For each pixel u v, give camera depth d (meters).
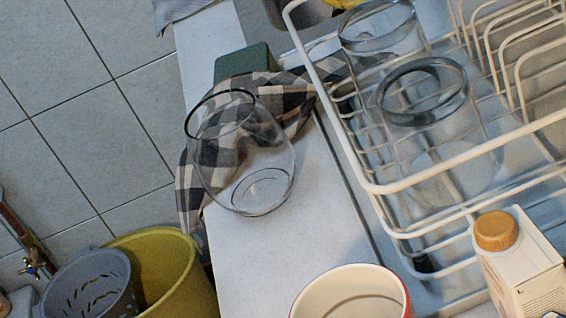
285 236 0.722
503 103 0.707
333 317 0.557
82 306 1.820
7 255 1.902
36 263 1.793
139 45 1.651
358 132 0.748
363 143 0.773
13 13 1.563
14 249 1.893
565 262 0.581
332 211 0.724
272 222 0.743
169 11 1.139
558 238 0.604
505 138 0.521
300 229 0.722
